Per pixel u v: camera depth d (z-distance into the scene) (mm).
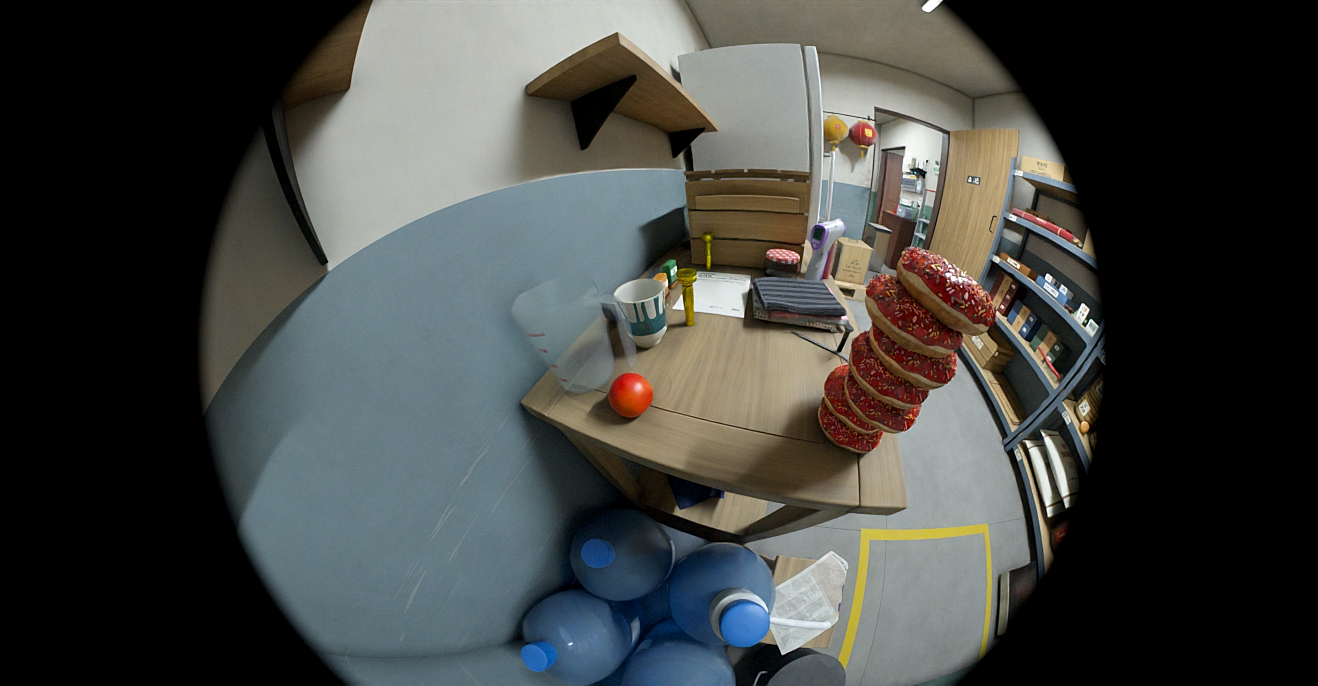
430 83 79
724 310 435
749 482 196
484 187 213
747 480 198
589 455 449
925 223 1499
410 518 154
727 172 440
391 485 141
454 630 136
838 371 208
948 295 64
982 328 52
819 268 410
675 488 753
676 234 876
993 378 556
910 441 727
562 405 314
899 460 154
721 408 272
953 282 60
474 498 256
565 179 332
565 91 221
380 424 141
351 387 111
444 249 193
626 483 613
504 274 282
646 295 381
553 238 349
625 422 278
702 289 516
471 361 256
